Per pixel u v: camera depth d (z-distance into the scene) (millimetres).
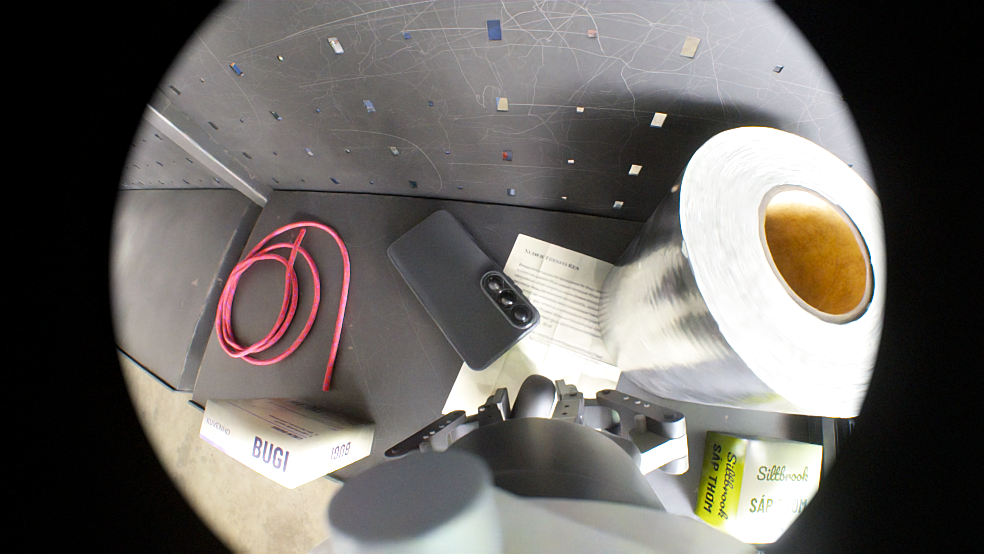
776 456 143
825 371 79
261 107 199
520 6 116
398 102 187
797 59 98
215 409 148
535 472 50
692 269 99
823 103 111
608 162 207
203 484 1008
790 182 108
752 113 135
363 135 224
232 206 341
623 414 127
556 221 277
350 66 160
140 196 403
